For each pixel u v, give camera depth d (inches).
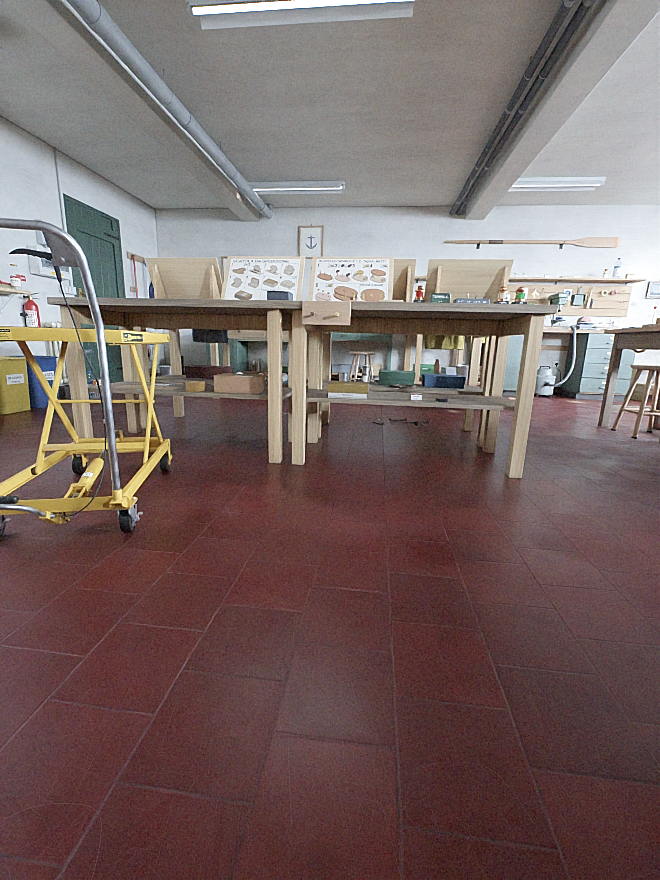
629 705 27.56
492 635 33.98
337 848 19.31
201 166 148.43
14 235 136.58
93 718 25.56
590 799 21.70
